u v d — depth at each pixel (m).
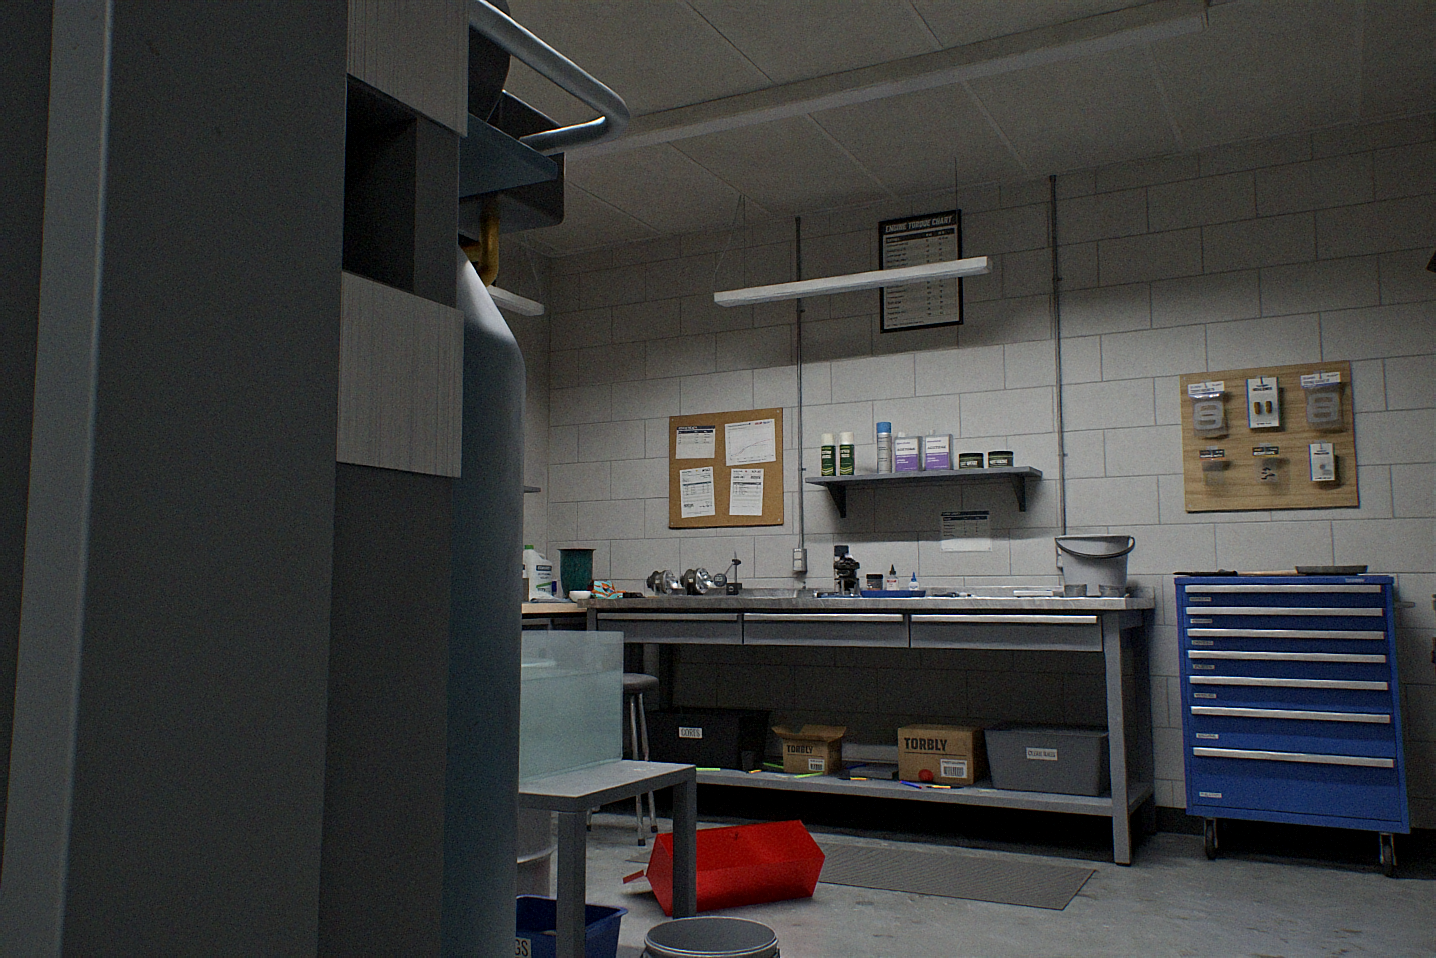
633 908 3.609
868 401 5.561
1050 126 4.721
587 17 3.833
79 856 0.177
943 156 5.029
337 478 0.244
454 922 0.684
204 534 0.198
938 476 5.155
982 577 5.241
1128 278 5.079
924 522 5.383
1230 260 4.903
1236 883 3.964
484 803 0.721
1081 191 5.204
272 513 0.211
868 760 5.399
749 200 5.557
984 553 5.247
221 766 0.199
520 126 0.930
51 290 0.189
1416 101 4.534
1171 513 4.913
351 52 0.253
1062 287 5.202
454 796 0.688
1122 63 4.179
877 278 5.098
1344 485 4.631
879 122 4.669
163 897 0.189
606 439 6.205
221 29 0.207
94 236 0.185
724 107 4.431
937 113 4.587
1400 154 4.666
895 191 5.453
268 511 0.210
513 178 0.827
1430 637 4.470
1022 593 4.574
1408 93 4.462
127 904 0.183
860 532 5.518
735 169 5.169
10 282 0.187
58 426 0.185
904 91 4.210
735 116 4.419
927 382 5.439
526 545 5.922
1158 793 4.838
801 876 3.687
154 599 0.190
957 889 3.831
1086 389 5.114
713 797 5.616
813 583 5.601
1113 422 5.051
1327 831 4.562
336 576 0.243
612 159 5.051
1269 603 4.293
